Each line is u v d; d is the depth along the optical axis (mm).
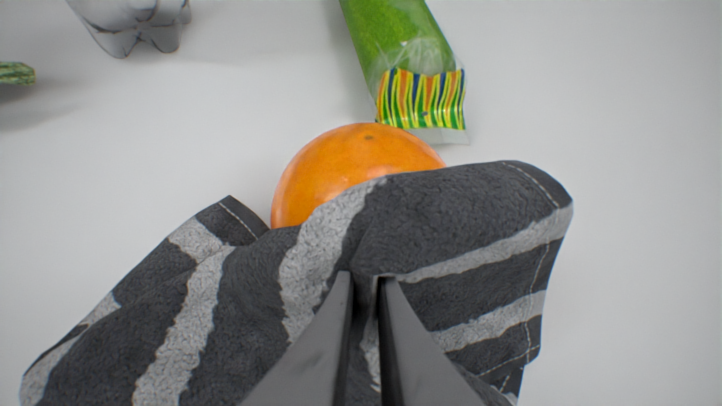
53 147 217
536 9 318
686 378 170
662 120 256
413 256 103
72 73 249
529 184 114
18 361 159
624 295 189
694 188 227
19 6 282
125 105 237
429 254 103
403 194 106
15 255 182
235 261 137
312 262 114
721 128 256
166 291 148
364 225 111
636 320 183
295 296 124
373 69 213
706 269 199
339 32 287
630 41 302
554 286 189
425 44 201
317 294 119
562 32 303
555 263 196
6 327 165
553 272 193
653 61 290
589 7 324
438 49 204
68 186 204
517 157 232
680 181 229
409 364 62
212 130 230
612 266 197
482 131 242
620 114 257
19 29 268
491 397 121
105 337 138
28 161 211
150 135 225
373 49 215
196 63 260
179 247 169
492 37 295
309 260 113
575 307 184
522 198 110
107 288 177
